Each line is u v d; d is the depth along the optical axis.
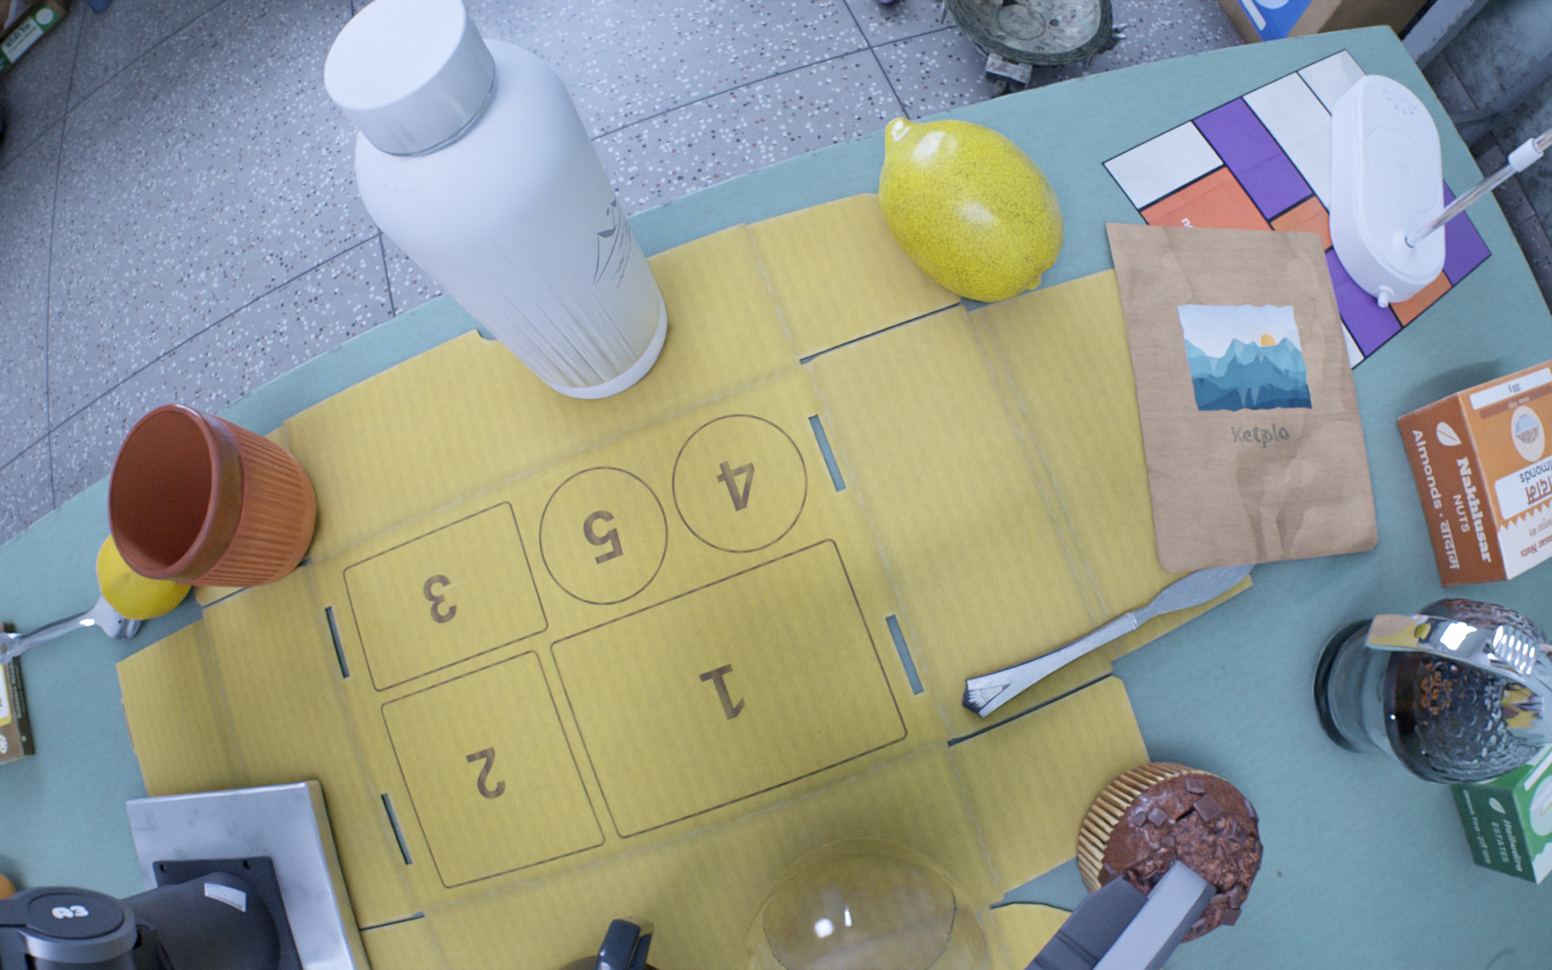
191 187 1.264
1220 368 0.379
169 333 1.211
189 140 1.285
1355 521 0.365
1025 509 0.368
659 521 0.370
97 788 0.350
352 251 1.224
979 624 0.360
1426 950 0.326
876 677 0.357
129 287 1.232
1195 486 0.367
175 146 1.285
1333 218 0.389
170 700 0.356
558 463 0.375
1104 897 0.092
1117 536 0.365
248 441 0.318
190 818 0.331
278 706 0.356
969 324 0.383
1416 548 0.364
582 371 0.331
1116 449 0.372
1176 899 0.086
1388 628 0.271
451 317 0.391
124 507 0.292
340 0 1.329
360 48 0.168
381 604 0.365
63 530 0.377
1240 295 0.386
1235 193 0.398
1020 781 0.348
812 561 0.366
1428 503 0.361
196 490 0.344
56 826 0.345
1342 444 0.372
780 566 0.365
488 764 0.352
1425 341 0.383
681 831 0.346
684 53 1.272
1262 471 0.370
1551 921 0.322
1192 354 0.380
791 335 0.383
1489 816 0.310
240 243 1.236
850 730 0.353
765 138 1.239
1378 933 0.329
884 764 0.351
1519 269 0.392
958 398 0.377
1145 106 0.407
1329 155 0.403
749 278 0.388
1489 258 0.393
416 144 0.183
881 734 0.353
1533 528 0.309
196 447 0.330
